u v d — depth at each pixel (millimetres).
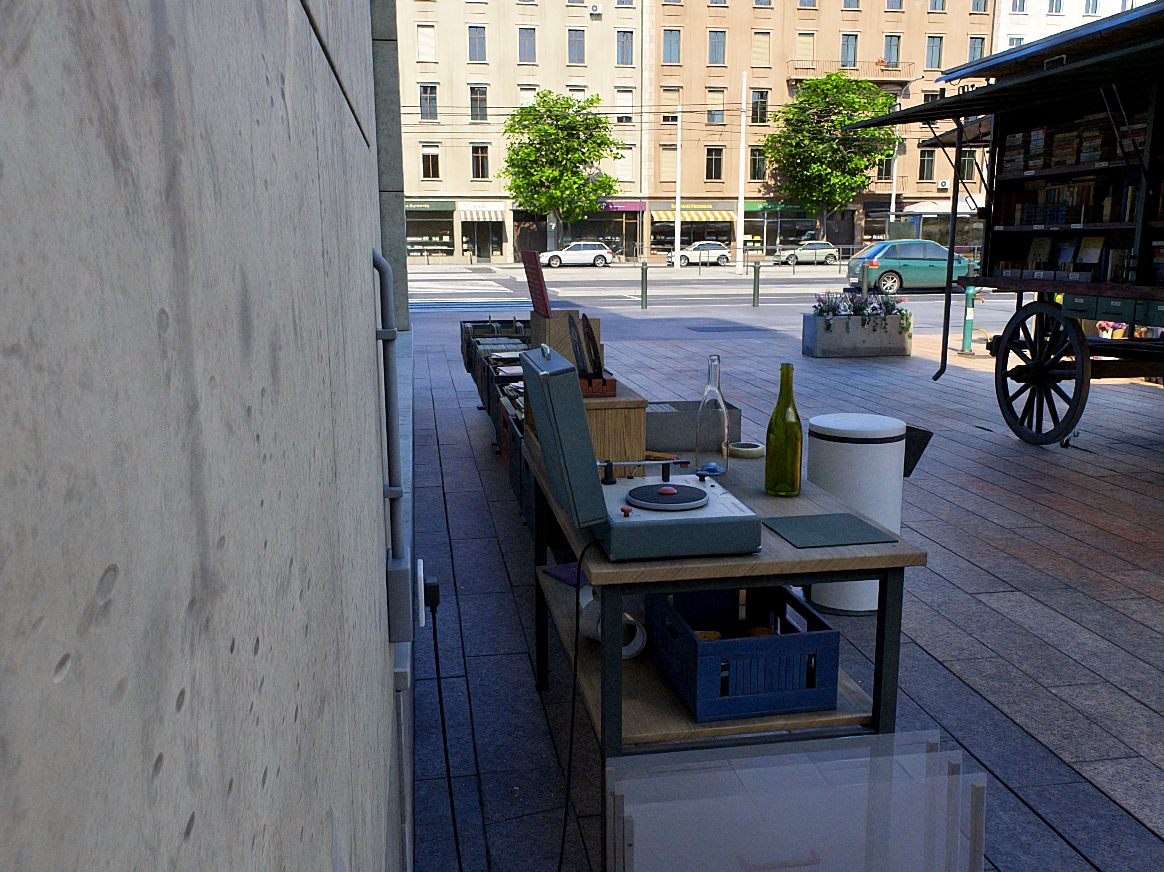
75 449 173
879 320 11753
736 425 2823
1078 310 5783
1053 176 6745
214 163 305
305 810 463
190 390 261
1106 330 10532
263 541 369
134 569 205
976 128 7438
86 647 175
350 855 699
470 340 6915
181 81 265
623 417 2199
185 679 244
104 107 197
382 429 1576
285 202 472
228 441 309
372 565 1129
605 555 1886
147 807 209
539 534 2952
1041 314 6574
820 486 3641
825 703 2040
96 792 178
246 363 347
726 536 1853
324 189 692
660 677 2201
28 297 155
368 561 1052
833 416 3735
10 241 149
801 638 2000
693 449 2819
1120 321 5501
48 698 157
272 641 382
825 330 11667
